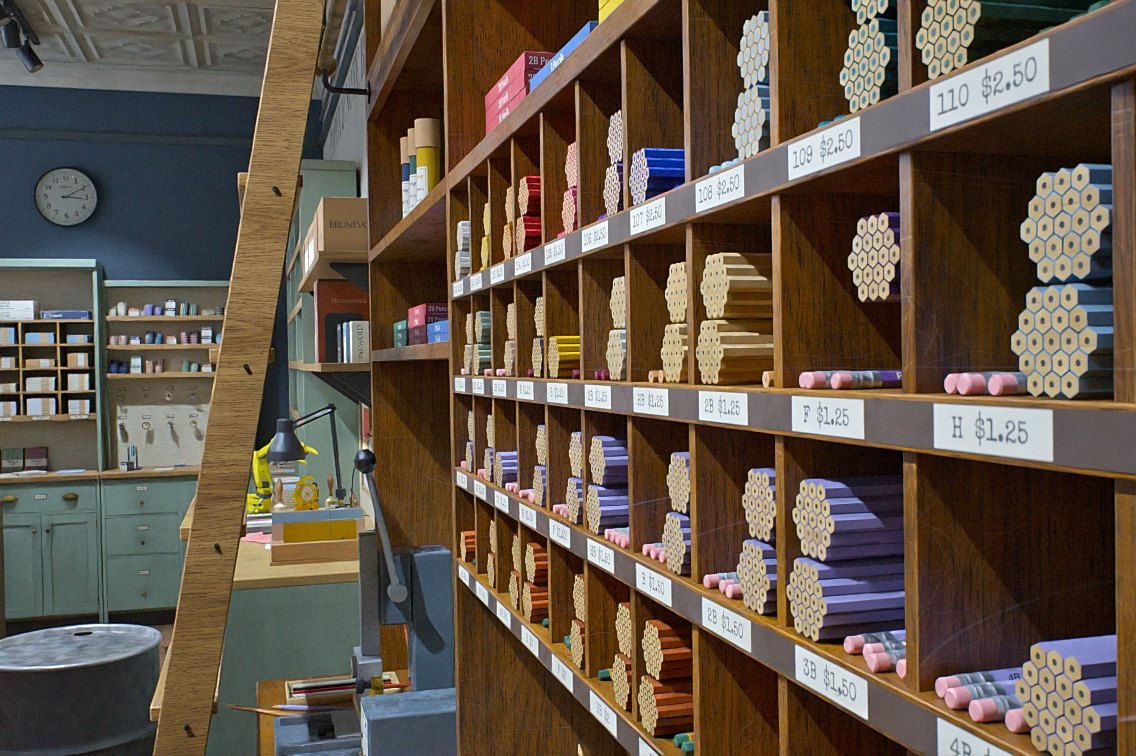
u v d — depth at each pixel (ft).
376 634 5.585
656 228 2.004
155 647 9.975
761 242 1.918
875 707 1.322
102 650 9.920
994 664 1.289
